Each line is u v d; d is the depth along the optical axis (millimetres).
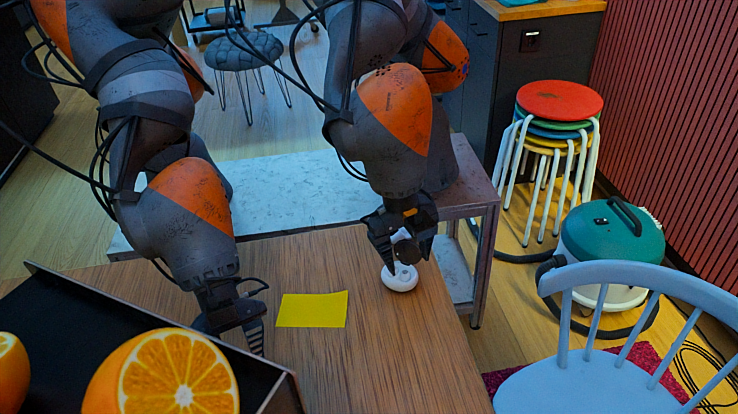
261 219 1316
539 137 1796
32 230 2269
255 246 1024
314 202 1363
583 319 1729
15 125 2667
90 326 432
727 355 1587
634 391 1028
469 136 2386
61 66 3893
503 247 2034
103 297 440
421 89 677
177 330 332
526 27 1855
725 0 1342
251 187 1434
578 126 1705
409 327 843
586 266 957
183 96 744
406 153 712
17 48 2791
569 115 1691
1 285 968
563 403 1017
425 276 935
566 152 1777
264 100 3224
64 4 700
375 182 761
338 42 738
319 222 1294
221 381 340
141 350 303
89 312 445
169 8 806
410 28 1039
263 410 343
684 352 1604
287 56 3815
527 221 2155
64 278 455
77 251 2139
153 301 917
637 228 1520
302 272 959
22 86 2787
